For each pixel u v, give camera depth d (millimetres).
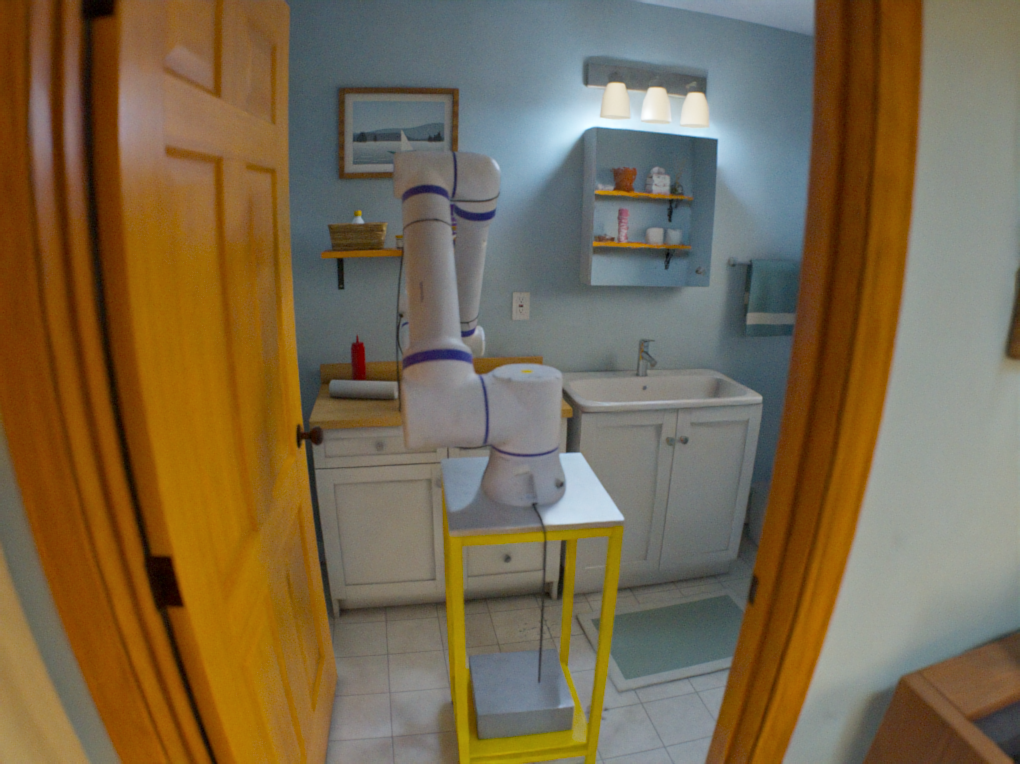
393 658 2081
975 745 737
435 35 2095
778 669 907
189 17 755
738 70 2361
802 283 825
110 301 656
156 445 732
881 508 845
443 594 2413
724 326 2717
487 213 1558
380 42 2063
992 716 814
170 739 740
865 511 839
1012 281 777
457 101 2166
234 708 933
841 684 965
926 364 782
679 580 2593
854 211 704
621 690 1943
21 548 596
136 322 677
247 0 997
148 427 711
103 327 814
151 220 705
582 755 1558
